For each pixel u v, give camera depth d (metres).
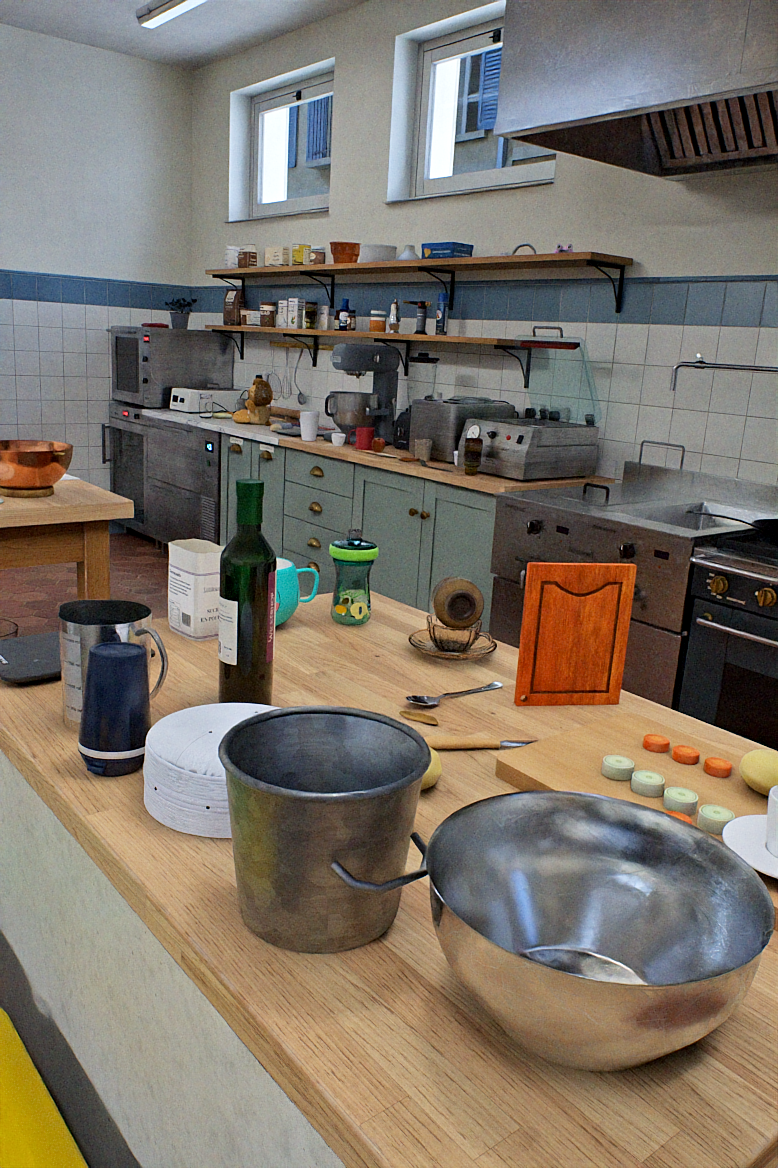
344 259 4.601
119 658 0.981
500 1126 0.584
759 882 0.668
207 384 5.617
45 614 4.471
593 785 1.005
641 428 3.548
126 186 5.827
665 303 3.406
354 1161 0.582
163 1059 0.827
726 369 3.244
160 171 5.939
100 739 0.988
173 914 0.777
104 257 5.843
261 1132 0.687
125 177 5.810
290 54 5.070
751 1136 0.588
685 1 2.239
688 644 2.626
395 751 0.825
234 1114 0.721
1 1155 0.845
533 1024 0.586
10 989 1.241
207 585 1.446
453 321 4.293
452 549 3.588
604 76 2.443
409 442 3.968
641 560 2.719
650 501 3.154
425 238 4.386
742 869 0.690
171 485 5.437
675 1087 0.624
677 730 1.223
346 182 4.809
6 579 5.035
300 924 0.727
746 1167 0.570
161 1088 0.839
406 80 4.485
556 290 3.798
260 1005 0.677
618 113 2.431
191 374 5.736
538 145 2.869
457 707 1.258
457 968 0.626
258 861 0.724
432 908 0.658
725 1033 0.677
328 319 4.826
